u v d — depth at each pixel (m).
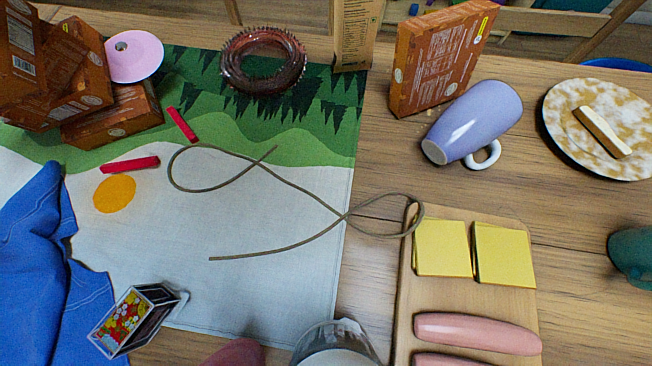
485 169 0.361
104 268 0.312
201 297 0.300
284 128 0.387
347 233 0.328
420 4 1.477
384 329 0.288
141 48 0.358
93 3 1.614
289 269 0.312
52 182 0.338
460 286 0.290
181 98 0.407
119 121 0.349
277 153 0.371
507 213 0.337
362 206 0.338
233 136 0.382
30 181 0.331
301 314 0.293
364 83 0.418
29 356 0.272
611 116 0.384
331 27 0.727
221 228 0.330
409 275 0.294
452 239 0.295
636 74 0.423
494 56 0.440
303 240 0.324
